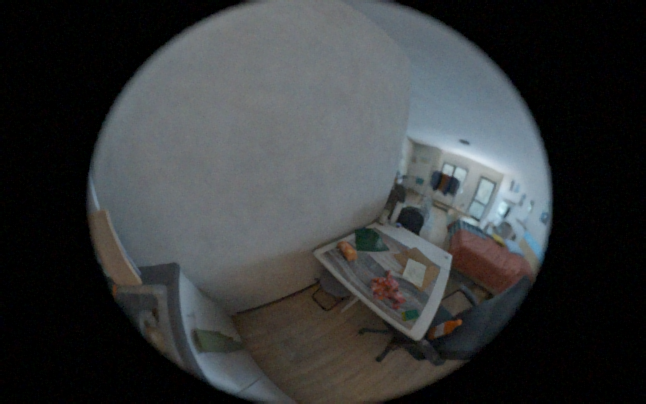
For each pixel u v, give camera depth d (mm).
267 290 749
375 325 719
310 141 467
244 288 606
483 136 1051
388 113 650
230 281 522
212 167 309
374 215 1158
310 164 517
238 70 193
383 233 994
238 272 532
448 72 367
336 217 795
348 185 722
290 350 475
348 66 355
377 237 855
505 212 1331
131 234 140
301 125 414
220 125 267
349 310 898
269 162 416
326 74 341
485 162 2239
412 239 932
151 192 194
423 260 684
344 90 421
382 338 571
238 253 492
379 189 983
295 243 684
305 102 374
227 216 403
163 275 216
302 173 515
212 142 277
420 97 1149
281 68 255
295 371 277
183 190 273
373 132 647
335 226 837
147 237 200
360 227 1086
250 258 544
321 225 744
